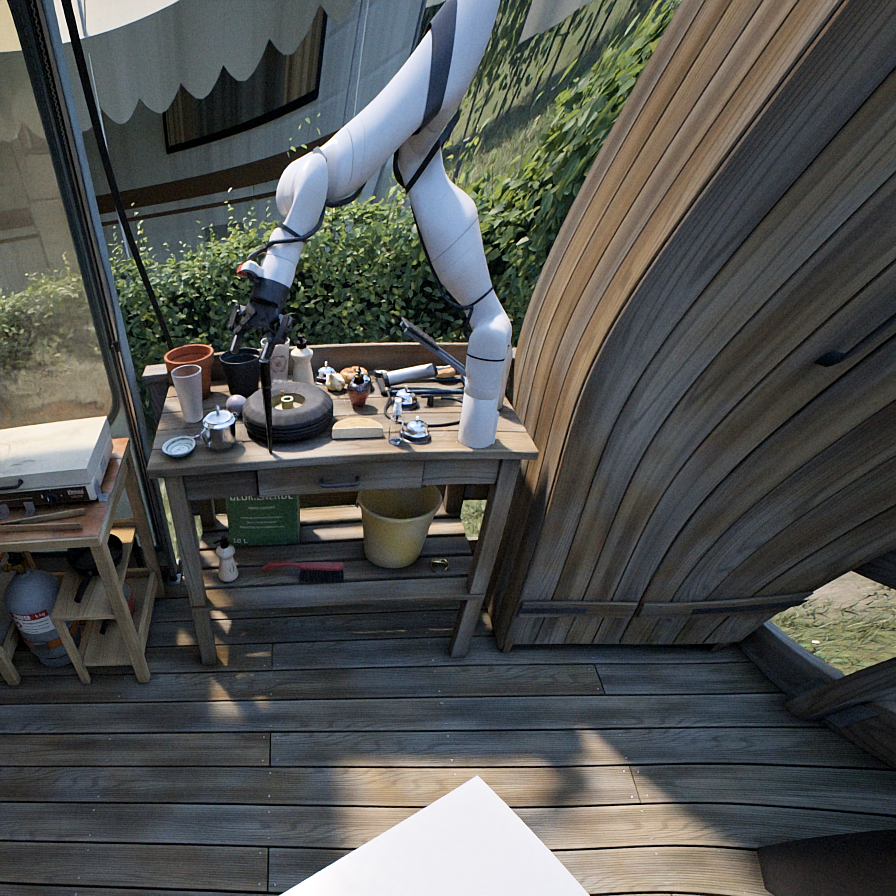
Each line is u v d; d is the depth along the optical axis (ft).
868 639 8.265
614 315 4.045
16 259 18.307
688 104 4.082
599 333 4.170
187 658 7.729
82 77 5.008
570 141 10.049
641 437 4.594
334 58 15.125
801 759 5.686
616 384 4.292
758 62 3.753
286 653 7.534
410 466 5.122
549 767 6.096
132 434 7.040
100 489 6.035
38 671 7.969
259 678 7.346
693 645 6.689
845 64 3.574
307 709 6.948
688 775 5.711
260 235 17.260
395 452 4.993
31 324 12.773
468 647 7.171
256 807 6.267
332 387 5.723
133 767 6.801
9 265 18.435
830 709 5.769
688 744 5.917
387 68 15.208
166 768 6.727
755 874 5.083
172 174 16.331
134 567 8.793
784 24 3.719
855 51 3.561
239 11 11.149
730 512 5.105
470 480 5.213
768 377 4.352
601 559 5.669
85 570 6.944
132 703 7.390
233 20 11.183
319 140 15.723
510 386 5.903
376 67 15.194
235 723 6.973
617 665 6.685
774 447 4.709
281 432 5.144
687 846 5.327
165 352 12.446
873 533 5.362
